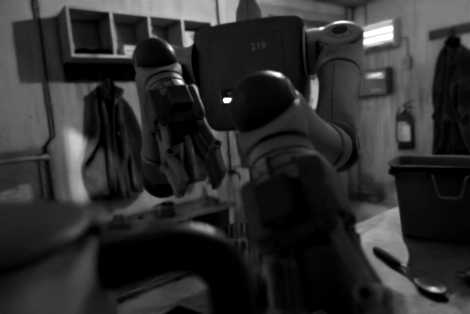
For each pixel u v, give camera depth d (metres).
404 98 3.735
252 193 0.307
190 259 0.163
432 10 3.406
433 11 3.400
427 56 3.496
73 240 0.137
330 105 0.679
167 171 0.501
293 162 0.295
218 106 0.893
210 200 2.728
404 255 0.581
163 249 0.159
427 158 0.710
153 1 2.634
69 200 2.339
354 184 4.256
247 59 0.852
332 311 0.412
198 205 2.711
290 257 0.309
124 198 2.561
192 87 0.552
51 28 2.235
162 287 2.404
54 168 2.277
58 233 0.134
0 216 0.149
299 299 0.294
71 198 2.346
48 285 0.123
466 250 0.582
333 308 0.411
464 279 0.492
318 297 0.416
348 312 0.413
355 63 0.761
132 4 2.540
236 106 0.347
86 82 2.373
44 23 2.210
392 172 0.646
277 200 0.267
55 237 0.131
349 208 0.293
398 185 0.651
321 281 0.411
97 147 2.384
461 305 0.432
